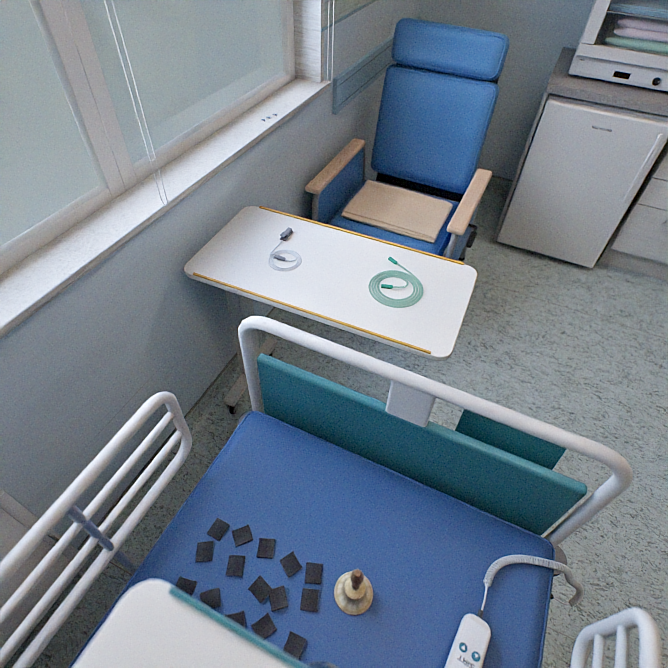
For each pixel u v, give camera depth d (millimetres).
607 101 2051
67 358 1148
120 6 1108
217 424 1883
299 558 1009
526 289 2506
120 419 1424
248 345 1124
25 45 945
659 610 1477
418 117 2137
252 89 1699
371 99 2452
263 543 1022
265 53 1697
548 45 2511
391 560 1012
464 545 1039
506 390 2045
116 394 1366
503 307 2404
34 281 1018
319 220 2114
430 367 2119
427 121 2127
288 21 1716
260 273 1344
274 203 1859
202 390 1841
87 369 1223
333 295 1291
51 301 1048
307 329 2255
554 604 1479
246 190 1636
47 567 765
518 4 2448
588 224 2424
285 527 1053
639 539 1625
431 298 1295
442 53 1960
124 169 1253
